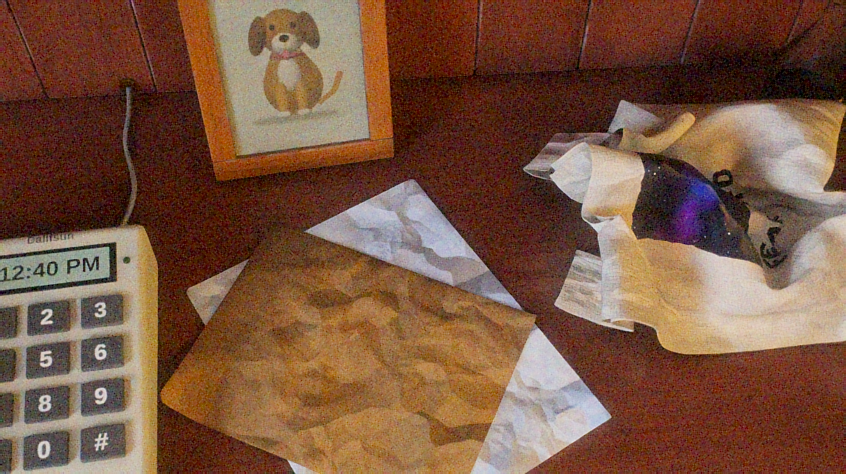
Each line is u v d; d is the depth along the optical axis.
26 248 0.697
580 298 0.745
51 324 0.668
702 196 0.713
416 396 0.696
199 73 0.740
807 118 0.756
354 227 0.785
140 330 0.673
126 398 0.650
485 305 0.741
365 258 0.765
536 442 0.678
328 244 0.773
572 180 0.743
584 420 0.688
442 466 0.665
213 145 0.784
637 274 0.685
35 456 0.627
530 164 0.817
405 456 0.669
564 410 0.692
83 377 0.656
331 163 0.819
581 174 0.737
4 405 0.641
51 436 0.633
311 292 0.747
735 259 0.703
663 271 0.740
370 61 0.762
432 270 0.762
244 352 0.715
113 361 0.657
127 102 0.851
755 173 0.767
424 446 0.674
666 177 0.707
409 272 0.758
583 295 0.747
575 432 0.682
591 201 0.723
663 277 0.740
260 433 0.677
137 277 0.691
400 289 0.749
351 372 0.707
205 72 0.740
